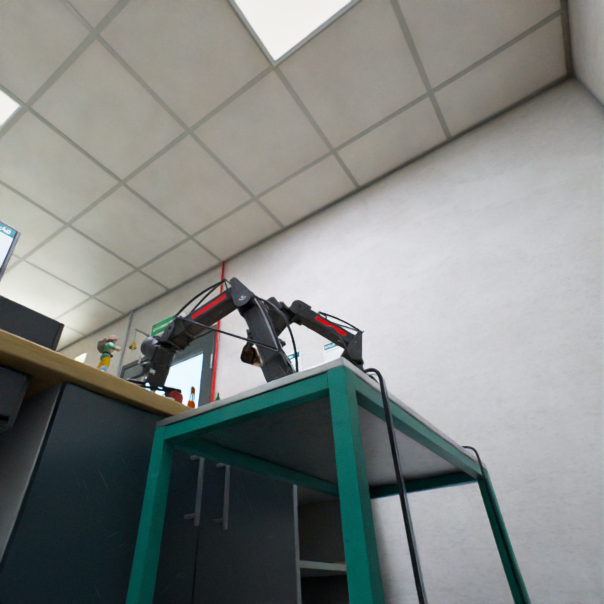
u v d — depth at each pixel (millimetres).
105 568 745
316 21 1889
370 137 2386
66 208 2741
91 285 3399
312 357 2246
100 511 773
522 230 1884
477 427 1597
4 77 2073
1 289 3410
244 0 1817
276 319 1434
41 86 2109
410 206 2359
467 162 2268
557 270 1708
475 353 1739
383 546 1589
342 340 1410
